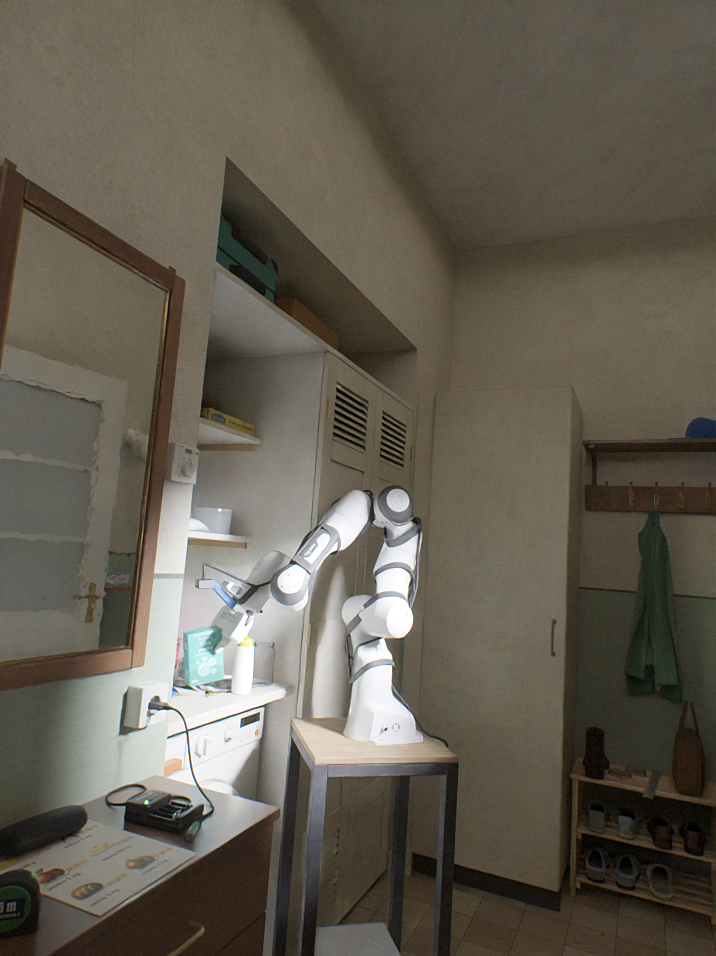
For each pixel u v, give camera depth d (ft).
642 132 8.175
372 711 5.700
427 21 6.724
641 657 9.102
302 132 6.403
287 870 6.077
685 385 9.729
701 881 8.648
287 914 6.036
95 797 4.072
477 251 11.453
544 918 7.938
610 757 9.430
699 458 9.508
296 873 6.472
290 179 6.199
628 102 7.675
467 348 11.268
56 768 3.798
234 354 7.377
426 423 9.631
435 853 8.614
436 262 10.514
